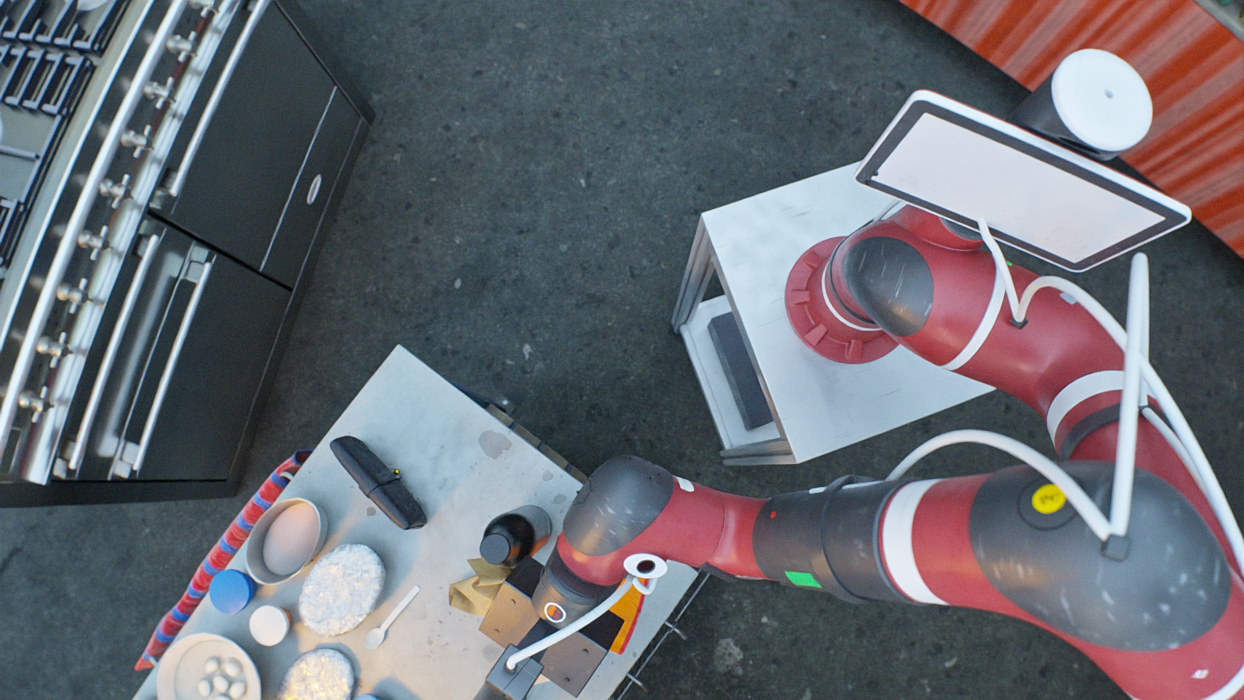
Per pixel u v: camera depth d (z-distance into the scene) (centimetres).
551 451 157.7
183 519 177.3
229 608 93.7
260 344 171.8
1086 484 34.1
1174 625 31.2
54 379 107.4
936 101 49.4
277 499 100.6
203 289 136.0
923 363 103.0
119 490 131.5
